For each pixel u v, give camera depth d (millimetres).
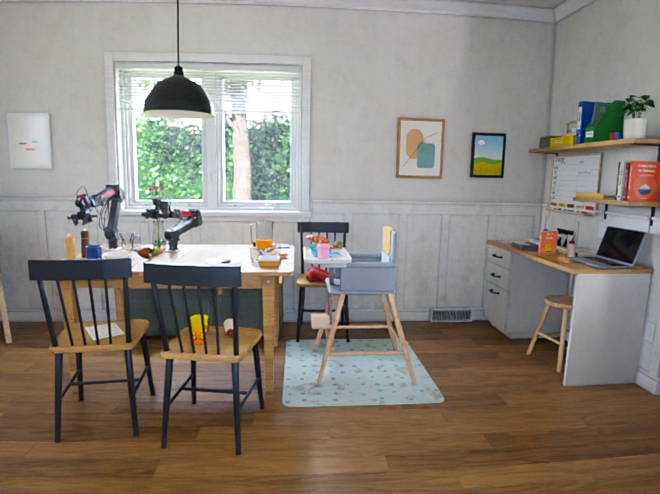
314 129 3526
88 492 1653
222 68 3379
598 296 2540
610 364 2620
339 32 3421
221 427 2144
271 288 2401
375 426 2183
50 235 3494
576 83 3283
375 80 3501
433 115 3580
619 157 2834
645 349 2595
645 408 2346
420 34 3470
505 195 3734
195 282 1787
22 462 1806
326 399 2444
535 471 1834
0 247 3477
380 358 3020
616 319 2574
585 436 2090
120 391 2469
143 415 2228
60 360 1964
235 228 3602
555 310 3399
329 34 3418
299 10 3372
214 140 3547
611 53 2888
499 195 3730
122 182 3518
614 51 2858
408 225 3710
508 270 3330
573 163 3316
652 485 1724
